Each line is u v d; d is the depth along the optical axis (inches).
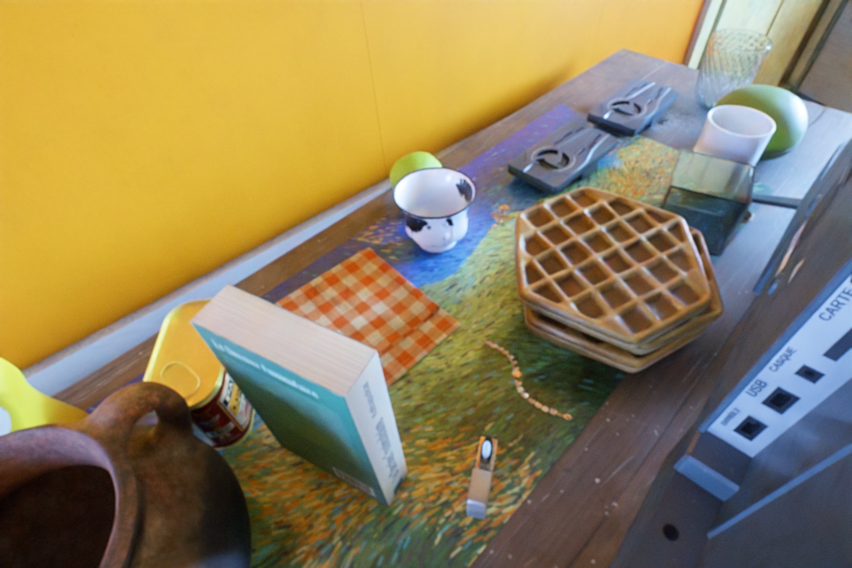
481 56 29.06
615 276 16.31
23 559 12.08
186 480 10.90
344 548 13.41
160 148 19.67
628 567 9.04
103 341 22.01
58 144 17.24
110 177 19.01
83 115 17.26
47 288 19.77
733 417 9.35
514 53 30.89
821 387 7.64
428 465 14.93
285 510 14.16
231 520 10.84
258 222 25.03
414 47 25.38
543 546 13.29
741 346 11.10
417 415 16.09
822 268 7.40
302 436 12.92
